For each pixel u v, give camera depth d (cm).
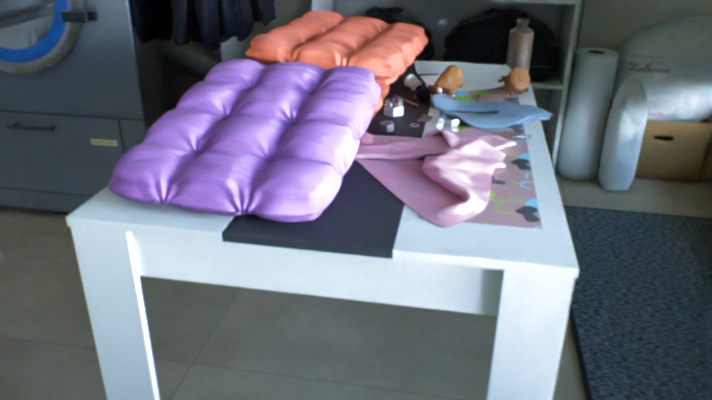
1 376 175.8
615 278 223.0
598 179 304.1
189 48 269.8
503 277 91.9
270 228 98.8
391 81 148.5
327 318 201.4
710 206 278.0
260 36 154.8
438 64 196.1
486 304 96.3
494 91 170.9
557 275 89.8
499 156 126.2
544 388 99.0
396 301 99.1
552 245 94.6
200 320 199.9
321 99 122.6
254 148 109.5
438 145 126.9
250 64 139.3
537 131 141.6
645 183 300.2
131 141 241.1
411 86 170.7
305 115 120.1
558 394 171.1
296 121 120.5
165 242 102.5
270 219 100.6
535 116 147.4
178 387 172.4
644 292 215.2
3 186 261.4
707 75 276.7
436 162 117.0
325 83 131.7
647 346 189.0
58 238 247.3
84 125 241.7
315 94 126.5
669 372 178.6
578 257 235.3
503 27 273.5
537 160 125.7
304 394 170.3
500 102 158.9
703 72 275.9
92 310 109.7
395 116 150.4
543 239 96.3
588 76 282.6
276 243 96.3
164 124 115.8
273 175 100.3
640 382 174.8
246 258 100.9
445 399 169.0
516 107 152.6
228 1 240.5
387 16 290.6
